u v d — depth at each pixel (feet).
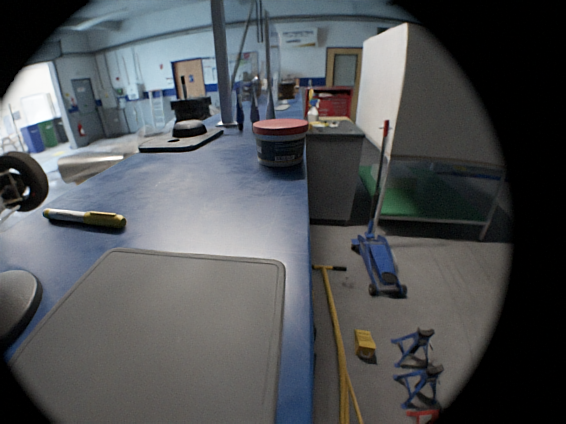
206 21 19.195
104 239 0.765
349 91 15.039
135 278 0.592
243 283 0.553
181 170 1.306
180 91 23.439
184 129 1.903
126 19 19.904
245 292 0.530
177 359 0.407
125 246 0.723
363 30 17.170
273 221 0.786
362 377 3.793
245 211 0.858
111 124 26.528
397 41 4.860
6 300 0.487
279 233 0.724
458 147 5.257
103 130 26.348
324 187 7.123
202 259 0.638
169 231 0.778
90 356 0.413
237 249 0.672
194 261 0.633
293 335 0.438
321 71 19.685
